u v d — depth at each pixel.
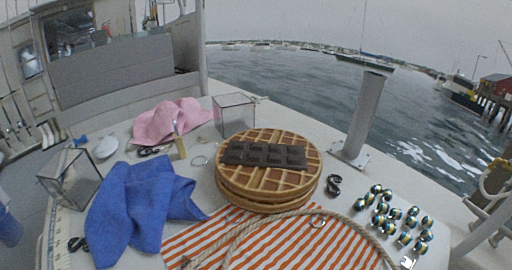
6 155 1.011
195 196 0.250
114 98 0.440
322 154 0.351
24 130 1.241
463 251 0.141
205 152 0.341
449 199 0.297
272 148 0.283
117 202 0.174
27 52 0.960
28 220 0.647
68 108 0.346
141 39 0.430
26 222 0.622
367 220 0.219
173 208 0.211
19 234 0.490
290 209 0.227
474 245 0.125
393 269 0.146
